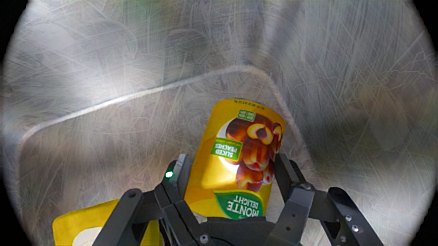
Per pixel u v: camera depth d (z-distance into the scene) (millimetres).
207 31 206
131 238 98
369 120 138
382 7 103
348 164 170
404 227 120
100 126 238
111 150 227
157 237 171
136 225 116
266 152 159
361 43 127
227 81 264
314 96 192
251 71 270
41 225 192
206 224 96
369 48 122
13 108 195
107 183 213
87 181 213
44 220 194
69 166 219
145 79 239
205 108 249
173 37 199
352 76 142
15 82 169
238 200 140
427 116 95
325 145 195
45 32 144
